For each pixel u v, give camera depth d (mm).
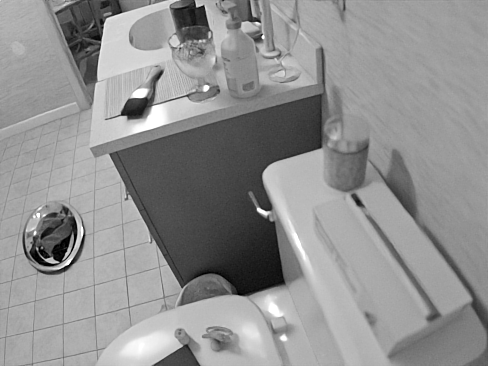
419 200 563
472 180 418
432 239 552
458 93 397
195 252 1126
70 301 1455
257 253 1221
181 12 811
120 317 1382
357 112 696
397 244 470
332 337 470
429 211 541
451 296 406
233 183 968
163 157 848
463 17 342
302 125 896
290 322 872
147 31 1364
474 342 412
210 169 913
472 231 442
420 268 440
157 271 1515
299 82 825
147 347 820
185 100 835
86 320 1385
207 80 878
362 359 428
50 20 2029
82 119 2453
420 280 429
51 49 2170
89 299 1453
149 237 1174
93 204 1846
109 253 1613
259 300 925
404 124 543
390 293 424
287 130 894
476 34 333
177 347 813
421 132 504
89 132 2322
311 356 805
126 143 783
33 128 2494
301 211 608
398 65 506
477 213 423
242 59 733
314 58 773
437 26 391
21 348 1311
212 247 1132
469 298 399
